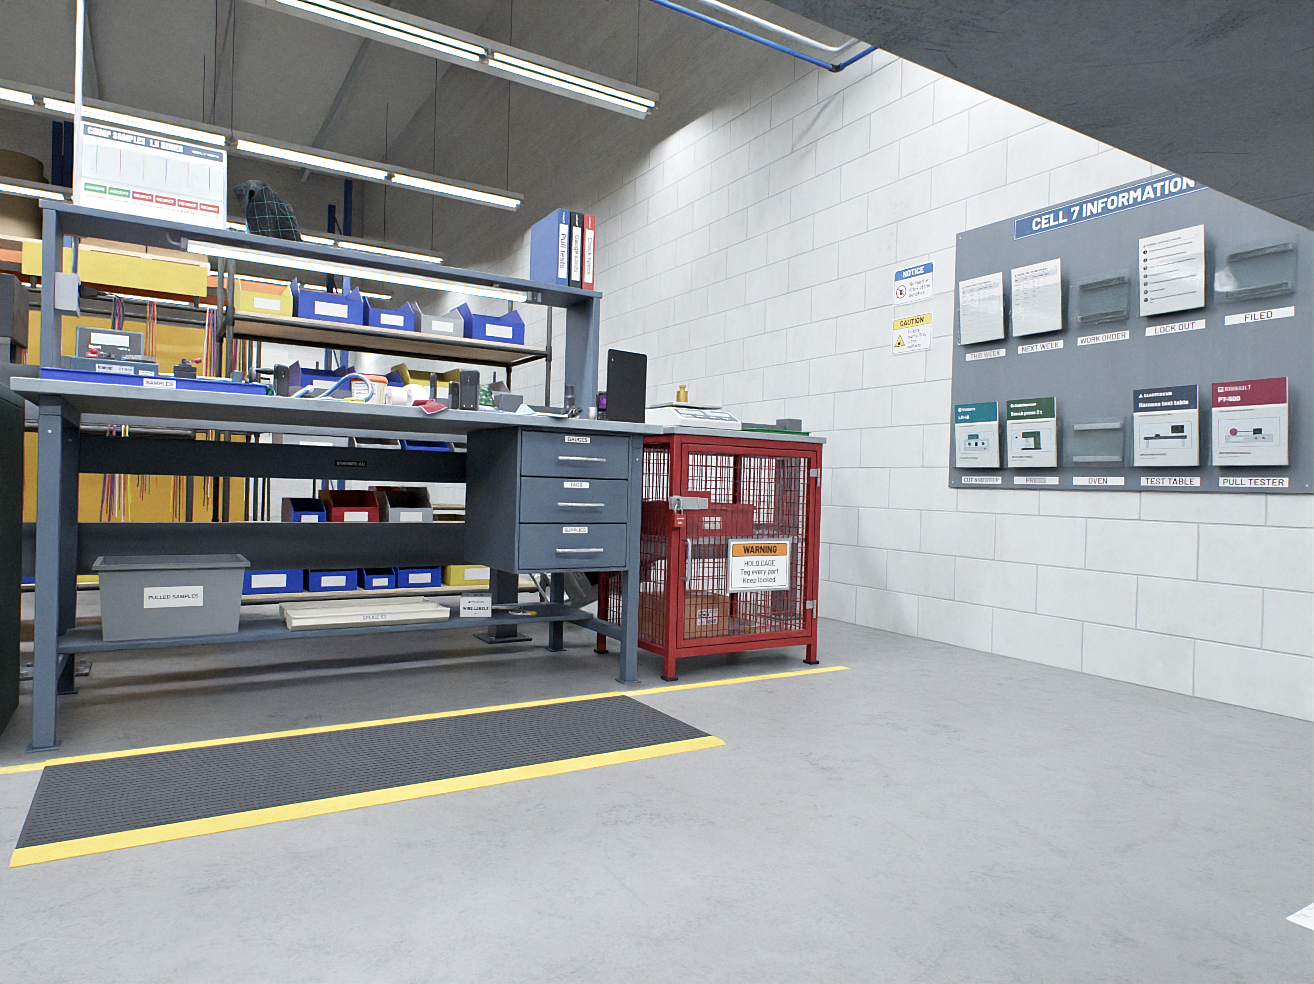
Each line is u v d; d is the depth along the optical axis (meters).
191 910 1.294
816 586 3.275
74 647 2.283
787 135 4.815
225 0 9.334
